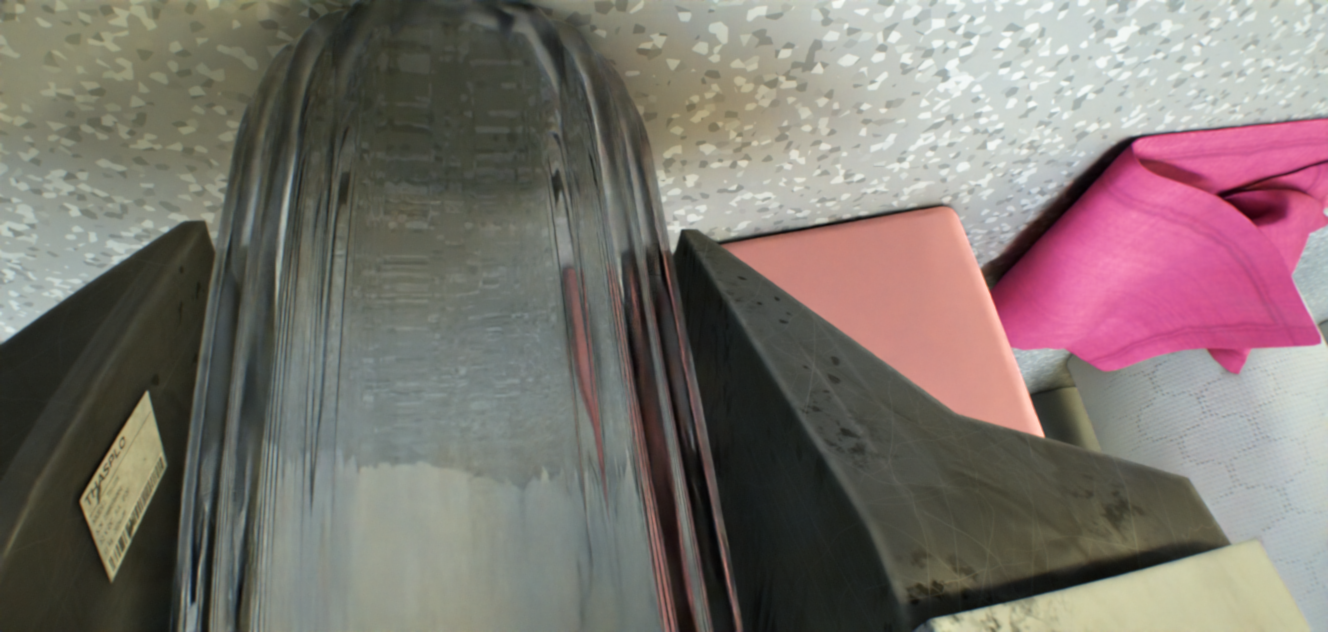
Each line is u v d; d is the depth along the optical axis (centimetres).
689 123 13.1
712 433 8.6
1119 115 14.9
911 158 15.3
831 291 16.3
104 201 12.1
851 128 14.0
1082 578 5.3
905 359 15.5
